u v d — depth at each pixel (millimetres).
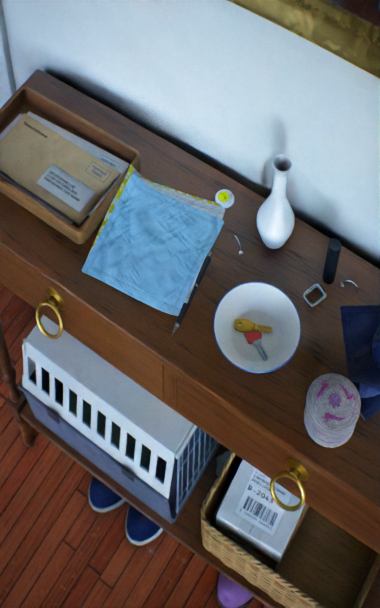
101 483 1849
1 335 1607
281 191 1153
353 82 1045
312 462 1061
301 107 1135
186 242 1232
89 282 1203
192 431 1508
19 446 1956
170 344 1150
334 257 1152
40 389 1648
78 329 1300
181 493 1637
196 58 1203
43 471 1924
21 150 1319
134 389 1539
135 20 1231
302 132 1165
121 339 1223
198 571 1802
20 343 2100
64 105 1387
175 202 1271
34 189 1276
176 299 1179
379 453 1064
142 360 1224
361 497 1038
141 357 1219
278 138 1205
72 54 1383
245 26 1101
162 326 1165
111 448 1594
